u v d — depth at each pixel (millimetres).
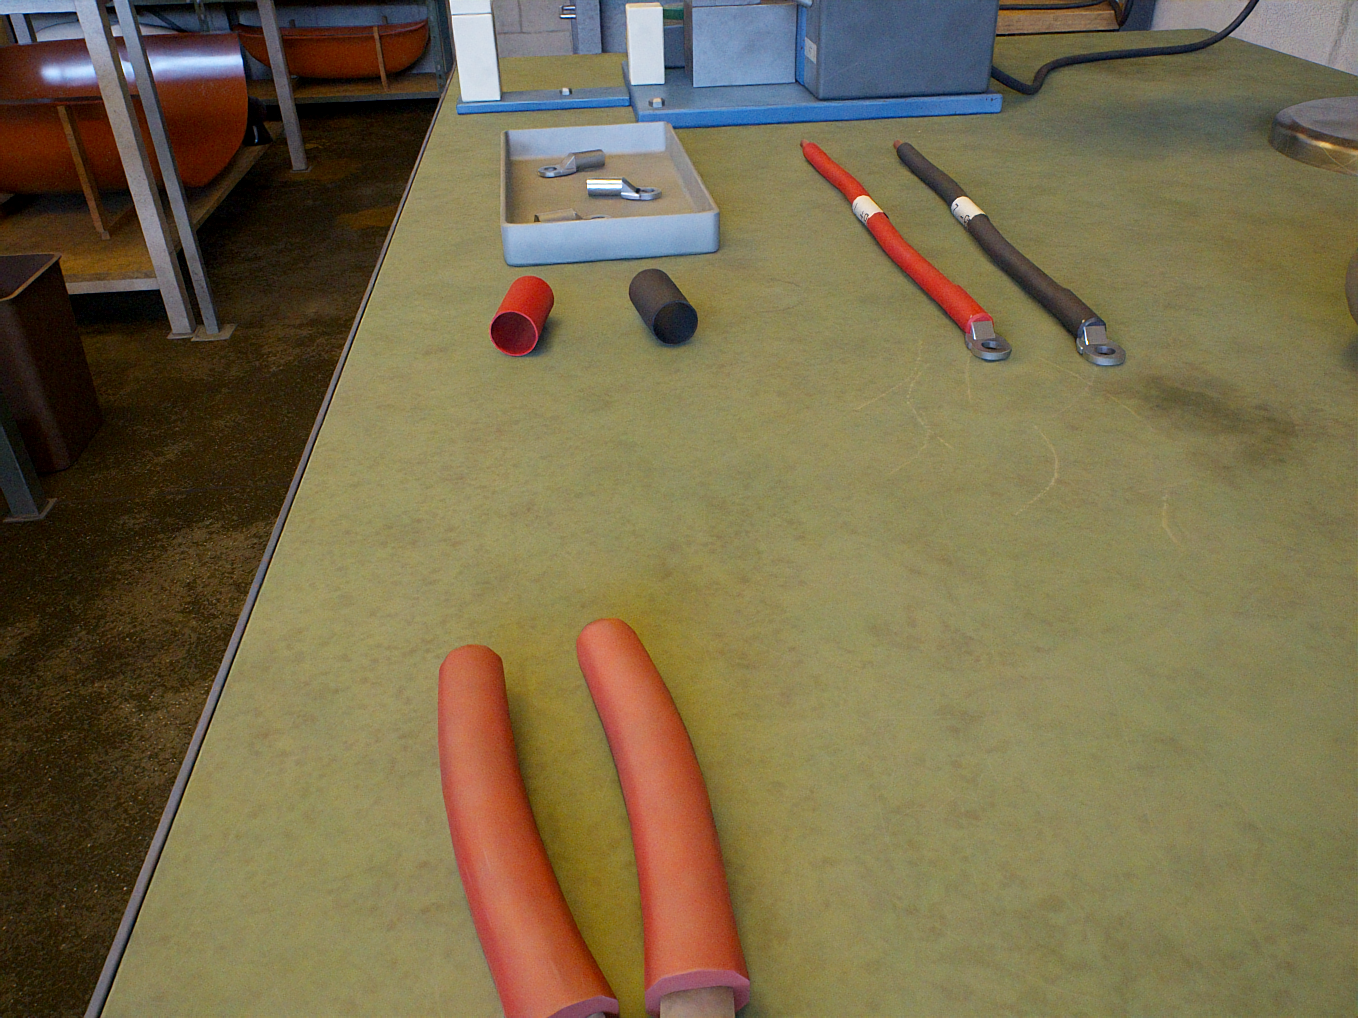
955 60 773
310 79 4853
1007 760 252
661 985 191
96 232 2819
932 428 390
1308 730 258
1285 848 229
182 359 2540
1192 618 295
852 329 466
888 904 219
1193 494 348
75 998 1149
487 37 806
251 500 1998
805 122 786
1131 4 1123
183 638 1659
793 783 247
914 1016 199
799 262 538
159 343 2622
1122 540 327
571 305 496
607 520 342
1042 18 1190
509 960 193
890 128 766
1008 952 210
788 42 818
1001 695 271
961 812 239
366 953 212
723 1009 188
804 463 370
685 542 331
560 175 669
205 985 207
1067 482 356
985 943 211
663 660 285
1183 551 322
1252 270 516
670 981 190
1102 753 253
